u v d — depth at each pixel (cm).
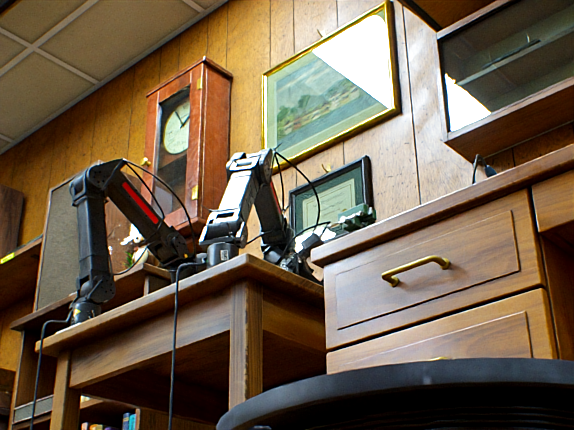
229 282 150.3
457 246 127.9
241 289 147.7
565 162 118.9
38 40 308.4
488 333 119.5
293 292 155.4
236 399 139.7
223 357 187.0
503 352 117.0
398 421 61.6
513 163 192.5
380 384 59.2
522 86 182.5
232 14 288.6
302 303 159.2
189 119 261.5
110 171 196.2
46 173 340.8
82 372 173.1
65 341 174.4
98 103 331.0
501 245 122.8
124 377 188.3
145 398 191.1
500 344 117.7
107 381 184.4
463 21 198.4
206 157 254.5
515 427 60.5
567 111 181.2
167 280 224.4
